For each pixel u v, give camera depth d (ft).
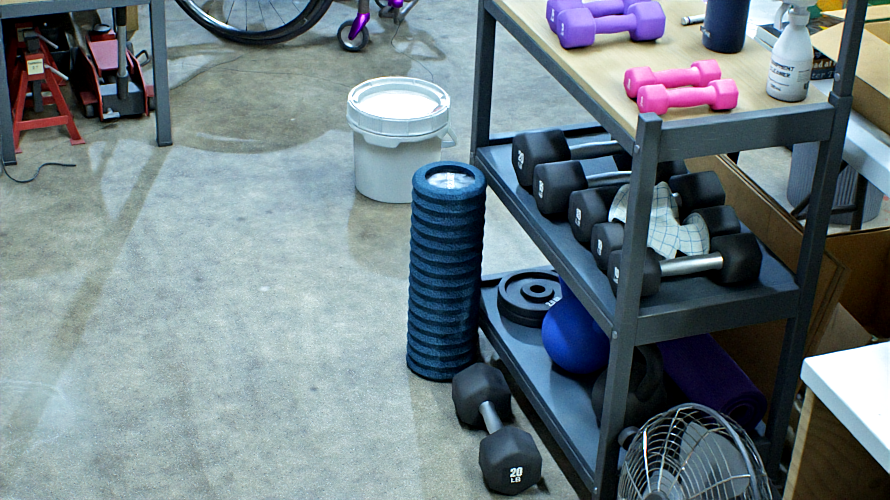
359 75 14.549
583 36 8.380
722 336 9.962
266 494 9.154
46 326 10.623
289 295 11.108
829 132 7.946
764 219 9.641
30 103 13.292
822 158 8.072
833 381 5.316
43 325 10.633
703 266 8.414
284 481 9.269
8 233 11.717
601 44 8.568
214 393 10.025
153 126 13.432
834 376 5.344
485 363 10.453
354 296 11.132
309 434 9.686
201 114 13.678
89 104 13.436
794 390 8.859
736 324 8.426
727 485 7.683
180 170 12.729
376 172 12.246
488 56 9.597
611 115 7.873
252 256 11.565
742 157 13.361
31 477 9.186
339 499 9.143
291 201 12.338
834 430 5.611
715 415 7.709
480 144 9.915
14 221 11.882
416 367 10.259
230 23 15.564
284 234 11.872
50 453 9.398
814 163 12.218
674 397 9.467
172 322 10.737
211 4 16.004
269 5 16.035
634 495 8.042
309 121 13.635
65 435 9.562
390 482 9.303
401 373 10.312
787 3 7.748
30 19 13.426
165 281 11.205
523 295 10.209
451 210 9.537
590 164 9.766
